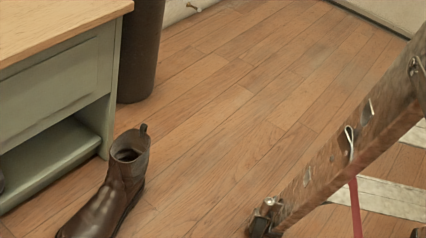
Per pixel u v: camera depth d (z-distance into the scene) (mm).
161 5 1149
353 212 584
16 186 962
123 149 1000
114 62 934
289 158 1190
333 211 1049
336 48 1695
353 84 1503
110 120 1045
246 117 1315
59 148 1063
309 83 1483
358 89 1481
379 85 528
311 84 1479
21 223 969
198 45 1613
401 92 455
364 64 1621
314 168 743
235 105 1356
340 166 610
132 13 1118
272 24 1798
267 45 1658
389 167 1182
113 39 889
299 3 1995
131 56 1207
